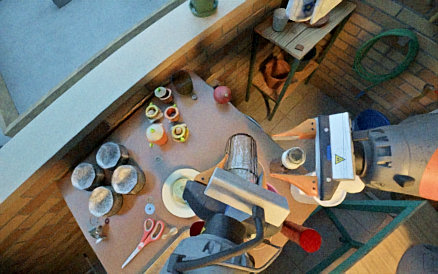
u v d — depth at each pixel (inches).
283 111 64.46
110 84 25.76
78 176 24.59
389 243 20.12
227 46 35.97
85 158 27.60
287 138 12.55
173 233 22.22
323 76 60.29
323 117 11.22
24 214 26.89
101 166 23.71
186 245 6.80
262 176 11.51
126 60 26.95
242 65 46.69
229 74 45.10
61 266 52.02
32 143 23.95
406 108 45.24
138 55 27.02
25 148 23.81
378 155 8.76
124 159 24.93
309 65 55.91
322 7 9.93
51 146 23.48
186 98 29.24
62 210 33.68
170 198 24.04
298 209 22.74
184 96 29.39
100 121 25.42
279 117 63.88
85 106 24.98
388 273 19.15
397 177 8.33
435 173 7.45
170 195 24.23
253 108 65.80
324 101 64.33
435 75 35.48
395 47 37.93
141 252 22.71
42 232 33.43
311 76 61.86
